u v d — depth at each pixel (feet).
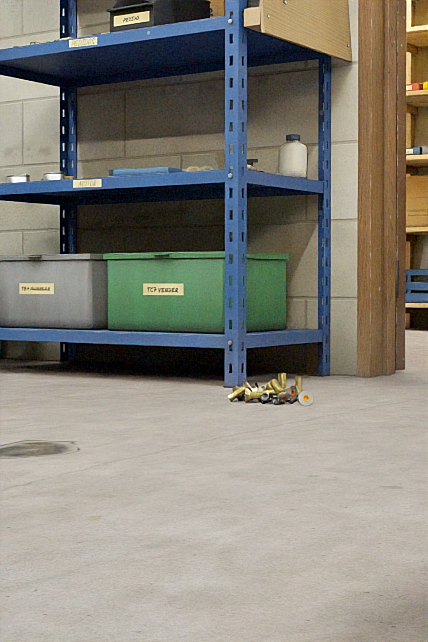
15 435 6.080
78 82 11.464
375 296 9.893
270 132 10.310
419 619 2.756
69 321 9.915
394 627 2.692
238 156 8.766
